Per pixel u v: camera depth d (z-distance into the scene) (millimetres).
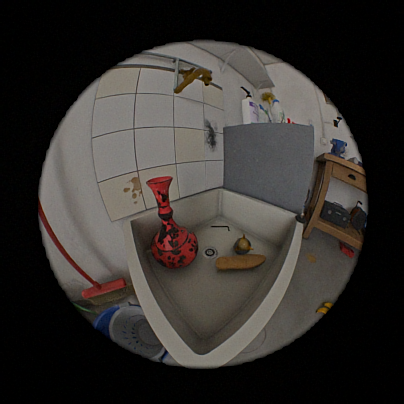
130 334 107
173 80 207
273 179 363
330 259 383
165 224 272
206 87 297
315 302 184
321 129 477
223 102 390
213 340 73
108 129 177
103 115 141
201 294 234
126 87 131
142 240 354
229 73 308
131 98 169
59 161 87
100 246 264
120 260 337
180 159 386
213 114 391
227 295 225
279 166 324
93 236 239
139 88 161
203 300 216
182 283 268
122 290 287
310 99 351
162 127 291
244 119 393
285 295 347
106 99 114
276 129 270
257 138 350
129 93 153
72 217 167
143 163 302
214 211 577
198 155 431
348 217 322
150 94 199
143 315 199
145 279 134
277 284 111
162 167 352
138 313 193
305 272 426
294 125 206
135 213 345
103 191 237
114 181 256
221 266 285
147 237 365
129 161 268
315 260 468
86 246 217
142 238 352
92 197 217
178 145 358
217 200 563
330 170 400
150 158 312
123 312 161
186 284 266
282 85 507
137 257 176
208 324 146
